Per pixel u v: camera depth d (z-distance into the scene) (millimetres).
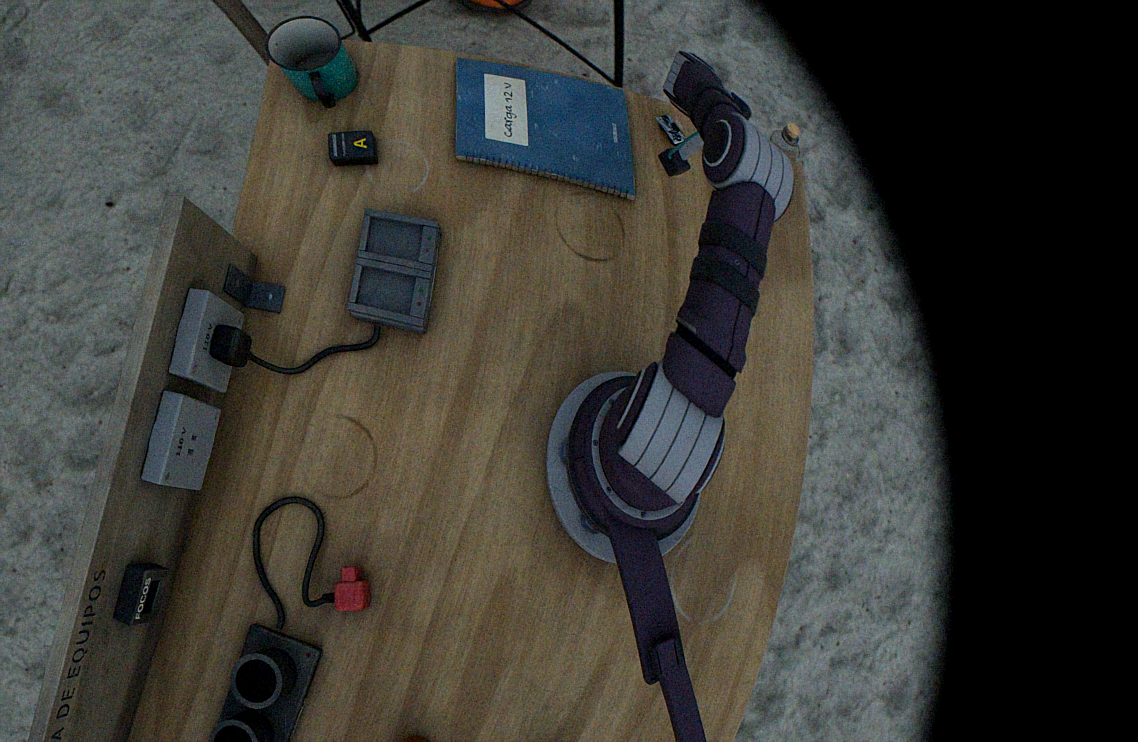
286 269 707
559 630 548
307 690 688
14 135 1913
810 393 359
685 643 463
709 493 449
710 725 437
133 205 1678
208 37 1533
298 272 699
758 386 403
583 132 482
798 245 341
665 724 470
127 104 1684
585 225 508
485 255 579
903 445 566
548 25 992
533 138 519
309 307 694
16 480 1880
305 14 1367
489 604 591
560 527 549
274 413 720
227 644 750
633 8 828
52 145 1829
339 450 681
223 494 754
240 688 686
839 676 687
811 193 644
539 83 500
